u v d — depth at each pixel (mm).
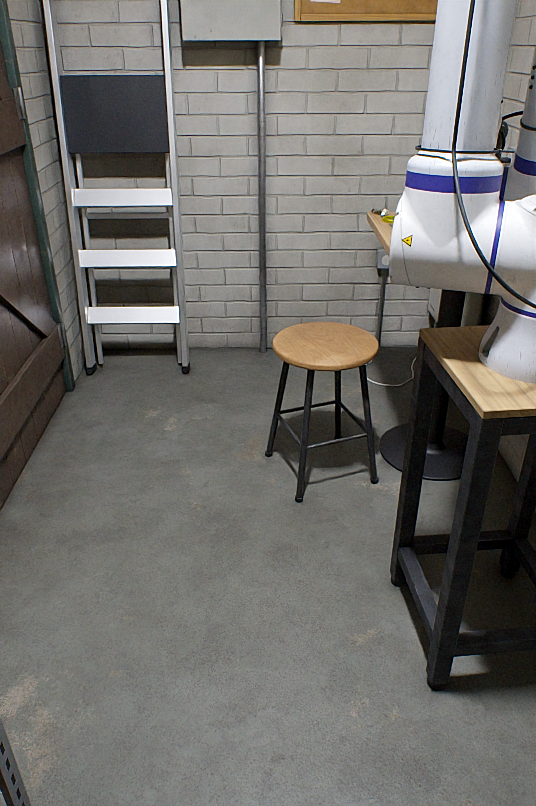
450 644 1283
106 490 1968
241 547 1744
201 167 2489
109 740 1262
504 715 1306
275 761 1224
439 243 1047
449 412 2374
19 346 2035
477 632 1321
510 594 1591
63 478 2024
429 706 1324
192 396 2490
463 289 1101
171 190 2408
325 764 1219
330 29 2261
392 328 2843
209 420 2331
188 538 1776
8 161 1962
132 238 2625
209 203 2558
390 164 2493
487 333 1160
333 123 2416
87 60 2299
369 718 1301
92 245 2637
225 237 2628
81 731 1279
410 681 1376
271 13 2131
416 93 2368
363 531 1799
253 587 1615
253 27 2151
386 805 1153
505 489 1965
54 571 1667
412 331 2851
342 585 1620
